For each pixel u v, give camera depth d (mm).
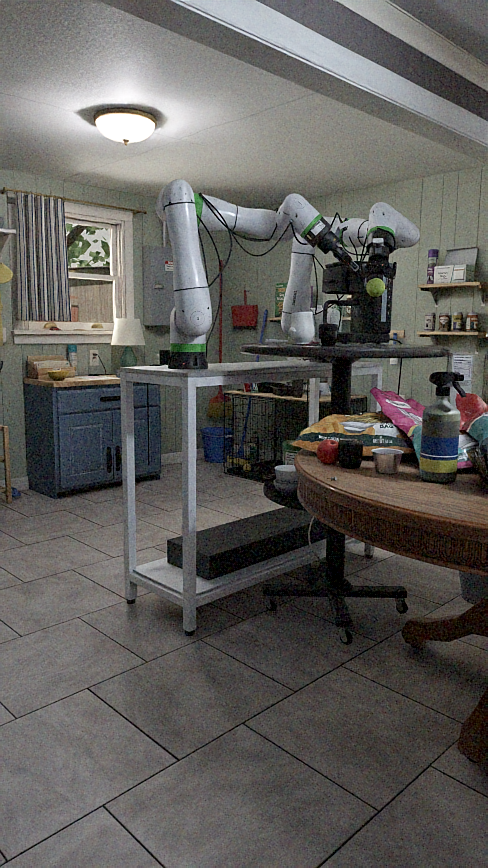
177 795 1523
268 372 2435
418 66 2182
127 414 2451
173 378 2216
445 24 2101
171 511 3909
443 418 1459
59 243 4225
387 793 1536
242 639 2296
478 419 1649
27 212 4073
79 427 4180
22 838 1390
